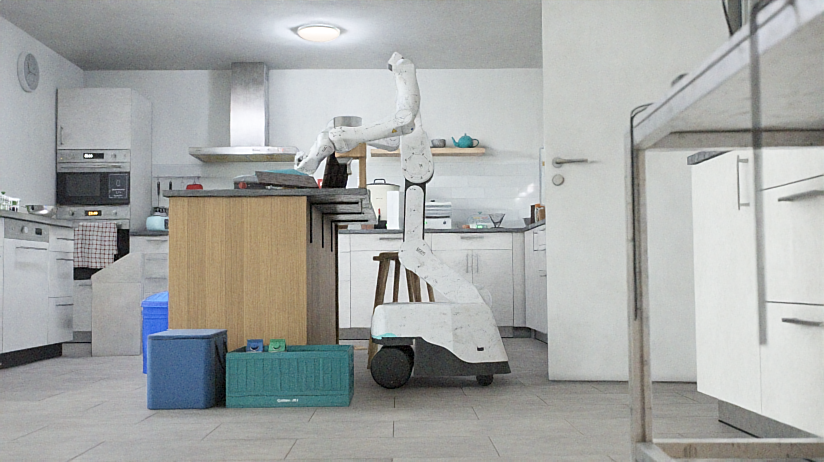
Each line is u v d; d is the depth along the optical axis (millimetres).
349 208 4425
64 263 5506
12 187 6007
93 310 5497
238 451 2387
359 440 2533
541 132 7439
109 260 6646
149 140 7279
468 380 4002
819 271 1981
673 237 3855
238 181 3807
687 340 3823
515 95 7451
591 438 2527
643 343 1782
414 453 2336
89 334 6745
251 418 2959
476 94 7445
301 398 3207
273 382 3212
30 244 5001
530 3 5700
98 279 5510
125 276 5553
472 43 6654
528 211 7393
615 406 3151
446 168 7398
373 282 6747
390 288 6747
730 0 3922
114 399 3473
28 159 6271
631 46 3927
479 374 3702
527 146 7430
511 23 6143
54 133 6749
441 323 3713
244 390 3206
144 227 7114
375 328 3781
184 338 3197
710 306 2679
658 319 3848
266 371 3214
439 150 7190
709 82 1250
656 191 3877
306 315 3706
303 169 3782
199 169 7352
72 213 6699
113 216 6726
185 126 7377
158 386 3182
